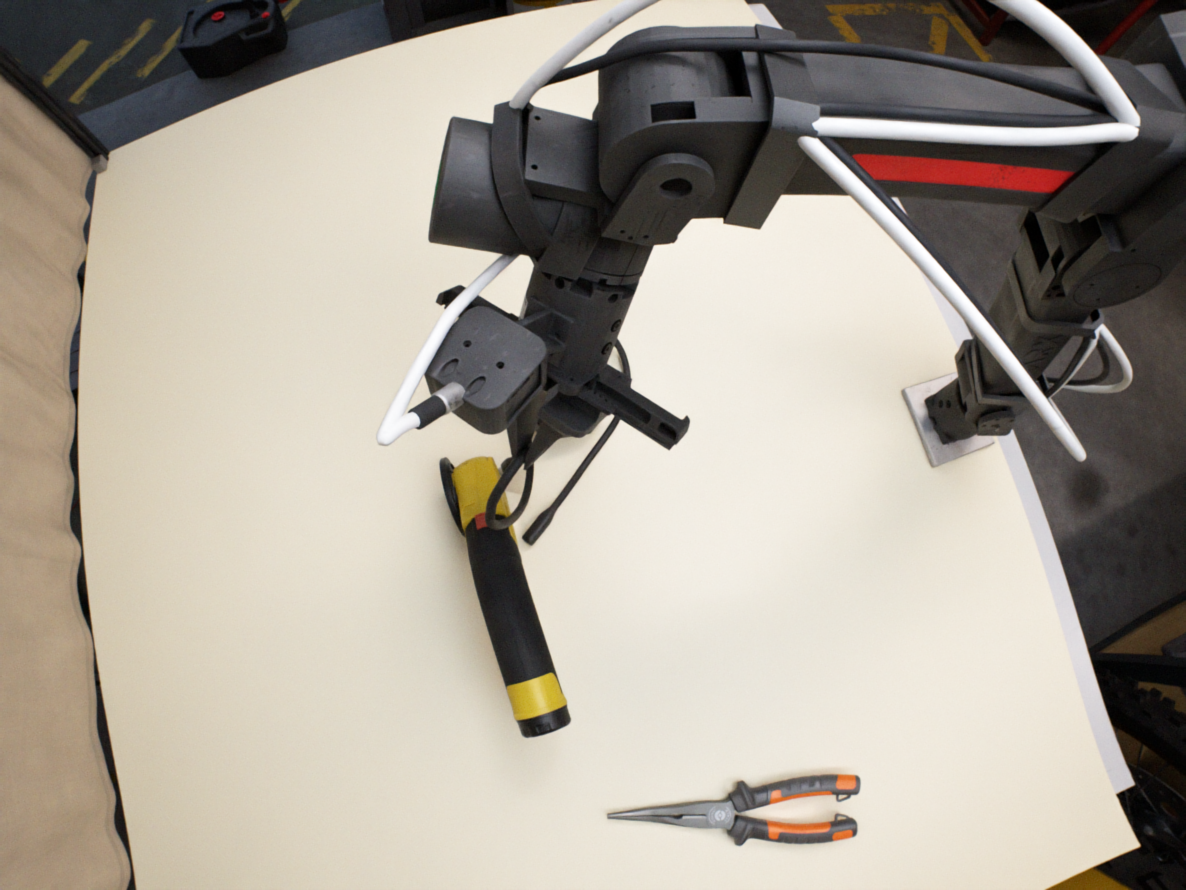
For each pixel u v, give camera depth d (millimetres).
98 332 644
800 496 592
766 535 581
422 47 768
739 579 570
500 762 522
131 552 569
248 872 481
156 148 729
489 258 664
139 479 592
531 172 249
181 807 496
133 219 692
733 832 486
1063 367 1605
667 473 598
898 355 635
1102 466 1516
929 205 1756
